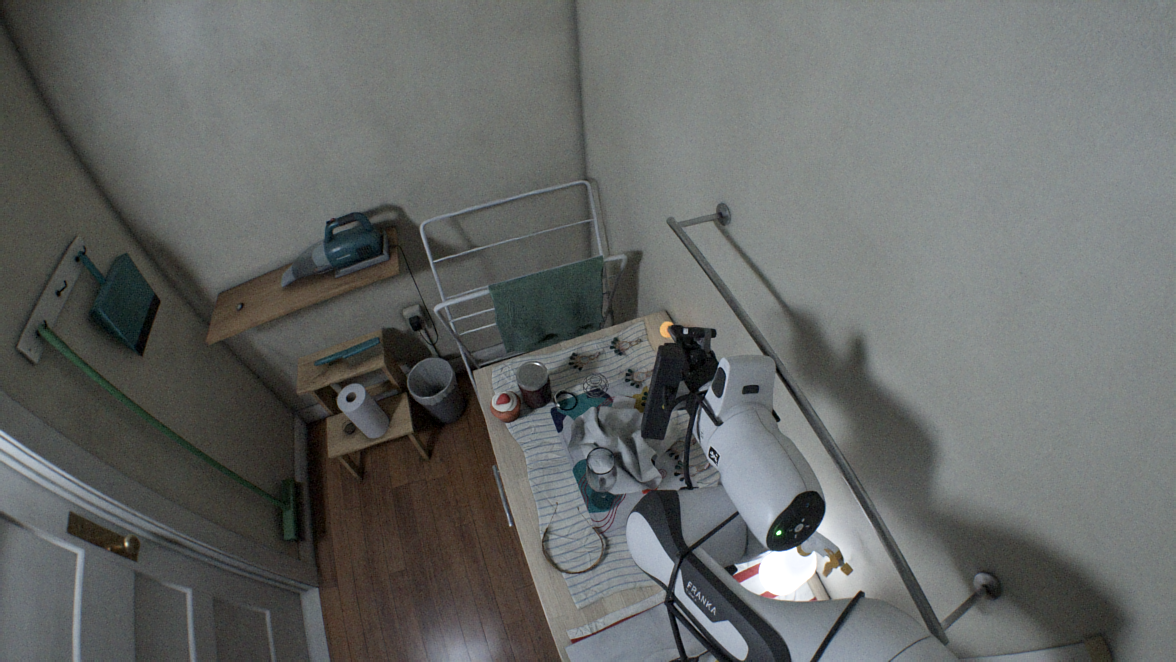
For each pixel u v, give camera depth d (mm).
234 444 1395
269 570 1306
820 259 606
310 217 1320
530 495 984
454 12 1025
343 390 1602
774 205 668
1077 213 239
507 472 1018
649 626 790
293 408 1958
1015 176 287
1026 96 246
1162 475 189
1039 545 328
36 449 519
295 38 896
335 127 1140
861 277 536
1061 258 266
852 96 439
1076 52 185
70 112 659
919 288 446
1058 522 304
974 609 428
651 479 932
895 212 446
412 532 1738
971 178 334
